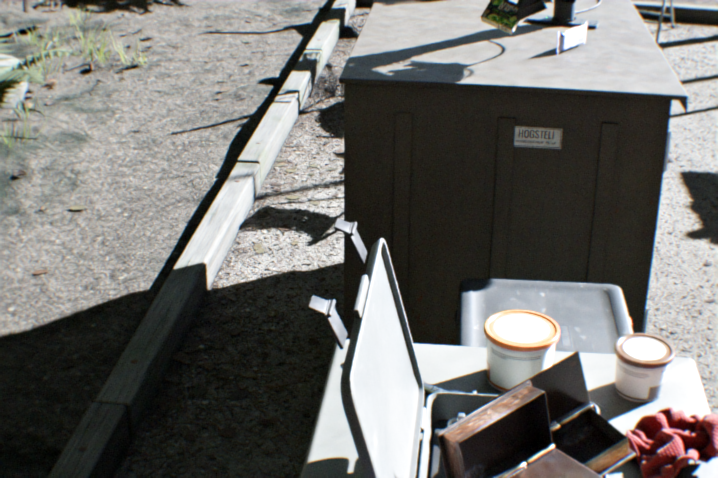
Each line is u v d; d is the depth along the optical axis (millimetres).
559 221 2559
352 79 2463
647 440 1460
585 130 2459
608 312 2185
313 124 5125
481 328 2125
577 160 2491
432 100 2473
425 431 1422
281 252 3830
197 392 2986
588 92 2409
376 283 1372
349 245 2649
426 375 1676
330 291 3559
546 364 1612
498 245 2598
